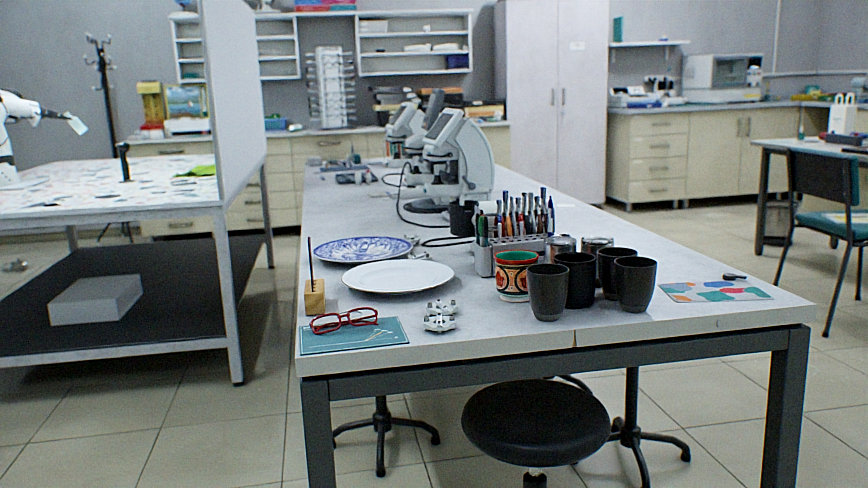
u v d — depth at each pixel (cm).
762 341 133.7
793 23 646.3
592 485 205.0
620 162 592.1
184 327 286.1
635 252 140.2
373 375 121.0
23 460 231.4
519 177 311.9
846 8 620.0
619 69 626.3
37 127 551.5
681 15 625.2
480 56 601.4
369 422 229.0
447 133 208.8
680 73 637.6
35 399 277.0
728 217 559.9
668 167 583.3
